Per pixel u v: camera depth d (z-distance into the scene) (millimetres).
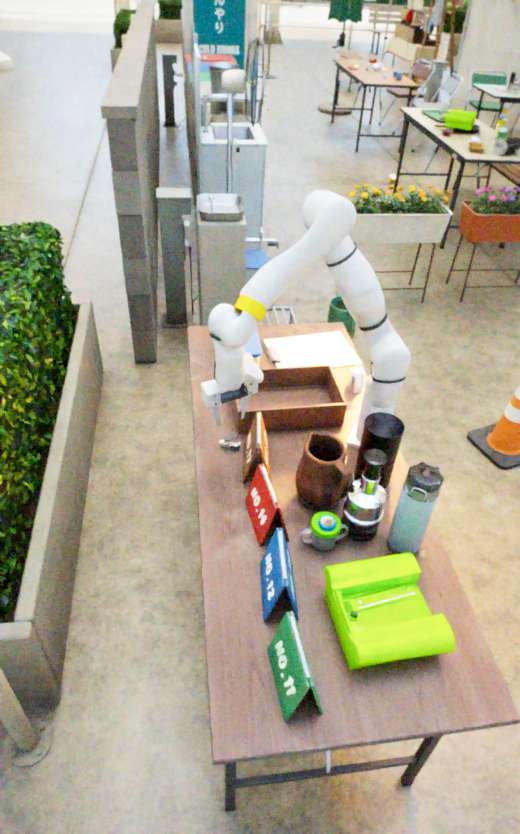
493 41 6813
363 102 6067
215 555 1370
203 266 2922
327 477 1407
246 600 1284
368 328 1460
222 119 4189
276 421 1697
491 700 1143
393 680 1165
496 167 4844
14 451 1737
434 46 8384
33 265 2211
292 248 1213
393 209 3495
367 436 1451
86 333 2616
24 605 1557
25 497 1782
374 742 1079
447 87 6274
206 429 1711
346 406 1707
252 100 2864
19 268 2255
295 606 1231
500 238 3633
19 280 2126
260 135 3548
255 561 1363
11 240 2324
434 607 1297
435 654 1212
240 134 3727
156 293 3594
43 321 2134
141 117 2925
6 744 1665
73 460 2177
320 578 1338
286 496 1524
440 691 1153
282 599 1291
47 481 1900
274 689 1139
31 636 1516
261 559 1368
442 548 1423
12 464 1753
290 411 1681
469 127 4442
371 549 1409
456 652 1218
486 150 4175
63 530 1955
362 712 1114
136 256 2771
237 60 5666
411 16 8529
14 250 2307
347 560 1380
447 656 1210
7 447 1679
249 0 5346
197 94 3254
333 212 1185
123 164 2496
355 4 6913
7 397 1763
